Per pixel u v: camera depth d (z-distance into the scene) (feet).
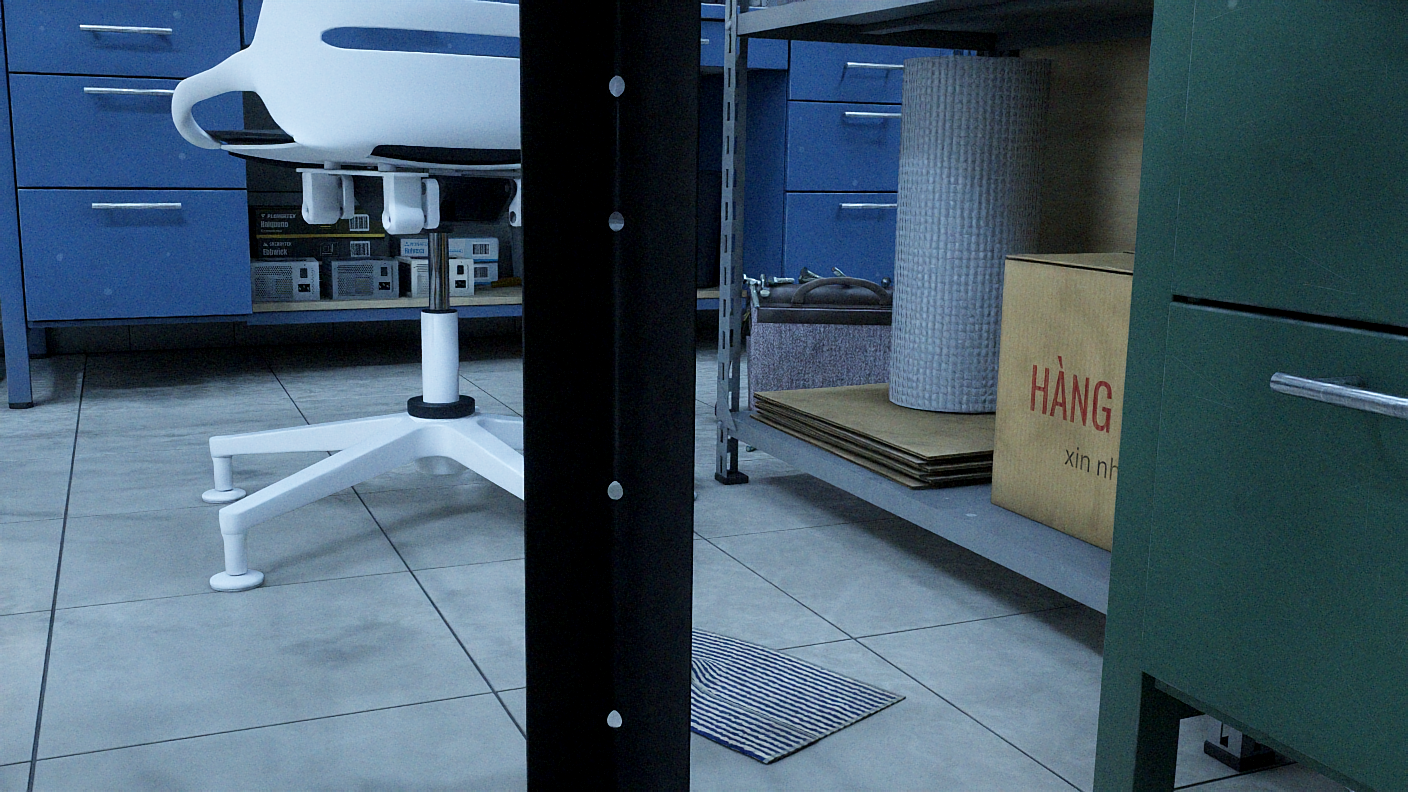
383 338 11.689
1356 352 2.367
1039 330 4.813
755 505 6.437
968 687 4.268
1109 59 6.449
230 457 6.345
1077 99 6.679
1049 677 4.362
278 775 3.590
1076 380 4.641
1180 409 2.772
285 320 9.627
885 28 6.551
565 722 2.071
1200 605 2.751
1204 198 2.677
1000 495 5.084
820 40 6.721
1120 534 3.002
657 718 2.067
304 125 5.032
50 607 4.857
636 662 2.088
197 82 5.474
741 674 4.325
